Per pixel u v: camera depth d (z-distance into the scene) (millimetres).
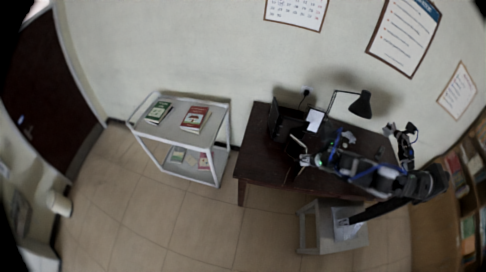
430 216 914
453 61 350
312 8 572
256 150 864
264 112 1063
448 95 551
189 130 929
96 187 1162
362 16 519
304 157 625
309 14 603
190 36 801
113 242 885
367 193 751
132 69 1029
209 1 616
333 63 799
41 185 492
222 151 1565
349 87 893
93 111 1381
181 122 982
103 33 699
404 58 582
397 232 1194
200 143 898
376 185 323
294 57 832
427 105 735
